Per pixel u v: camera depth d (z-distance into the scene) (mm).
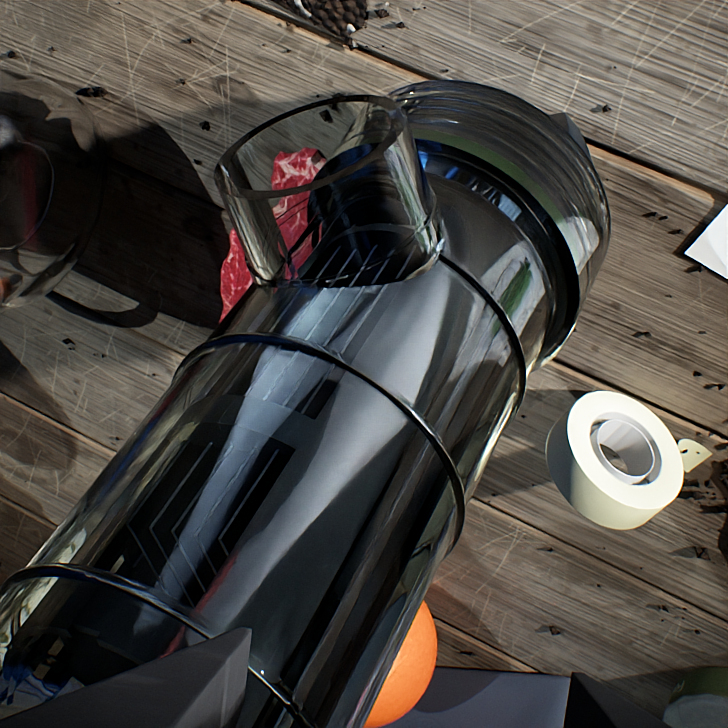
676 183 447
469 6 441
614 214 466
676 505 542
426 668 622
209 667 134
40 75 563
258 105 514
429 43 458
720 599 564
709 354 484
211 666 135
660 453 499
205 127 533
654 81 426
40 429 746
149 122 549
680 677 606
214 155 543
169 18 508
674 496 487
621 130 443
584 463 480
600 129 447
